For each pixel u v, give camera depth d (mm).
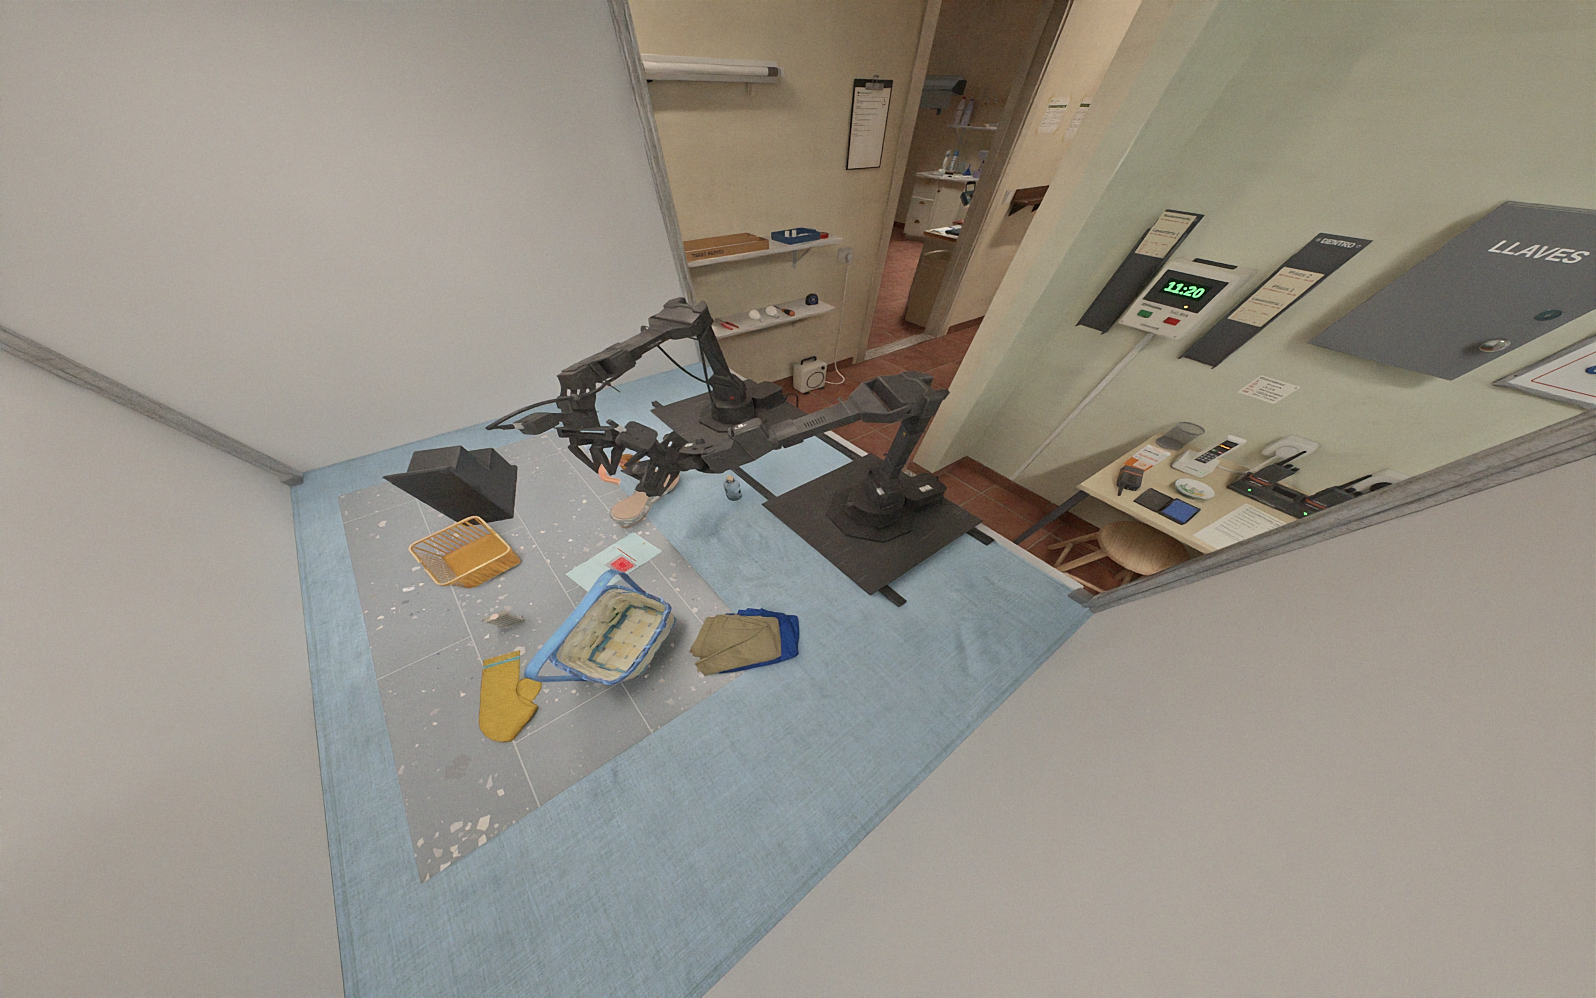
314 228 736
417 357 977
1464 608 255
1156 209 1112
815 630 755
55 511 543
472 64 696
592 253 1017
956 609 791
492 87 727
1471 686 211
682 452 608
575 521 930
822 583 827
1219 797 249
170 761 463
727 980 445
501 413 1204
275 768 544
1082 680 541
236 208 674
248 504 839
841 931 386
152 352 741
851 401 580
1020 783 413
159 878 396
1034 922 256
